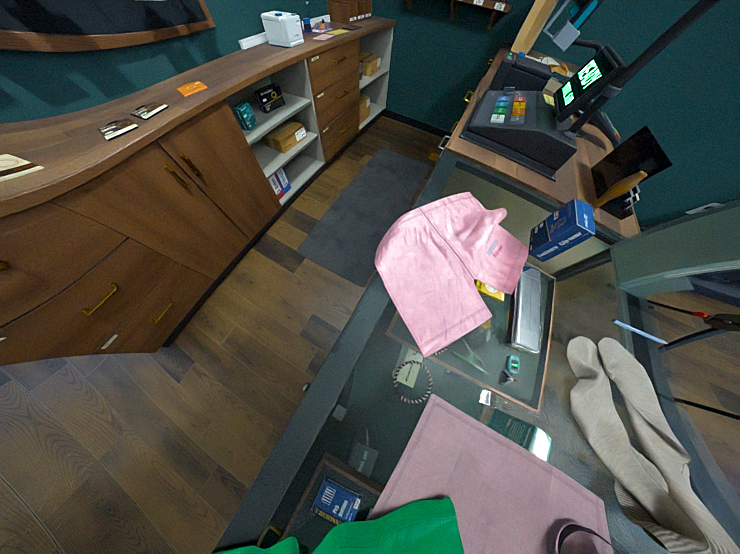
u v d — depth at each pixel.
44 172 0.450
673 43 0.954
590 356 0.274
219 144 0.798
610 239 0.412
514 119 0.444
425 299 0.303
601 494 0.842
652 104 1.102
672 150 1.203
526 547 0.180
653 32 0.950
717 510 0.215
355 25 1.212
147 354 1.012
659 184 1.360
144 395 0.921
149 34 0.631
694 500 0.197
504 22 1.145
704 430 0.999
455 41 1.365
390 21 1.378
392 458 0.560
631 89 1.095
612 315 1.295
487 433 0.230
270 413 0.952
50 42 0.521
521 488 0.202
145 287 0.764
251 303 1.199
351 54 1.215
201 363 1.025
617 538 0.788
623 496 0.203
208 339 1.085
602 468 0.886
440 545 0.176
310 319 1.182
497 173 0.472
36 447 0.813
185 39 0.724
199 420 0.902
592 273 1.454
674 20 0.920
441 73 1.609
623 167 0.406
